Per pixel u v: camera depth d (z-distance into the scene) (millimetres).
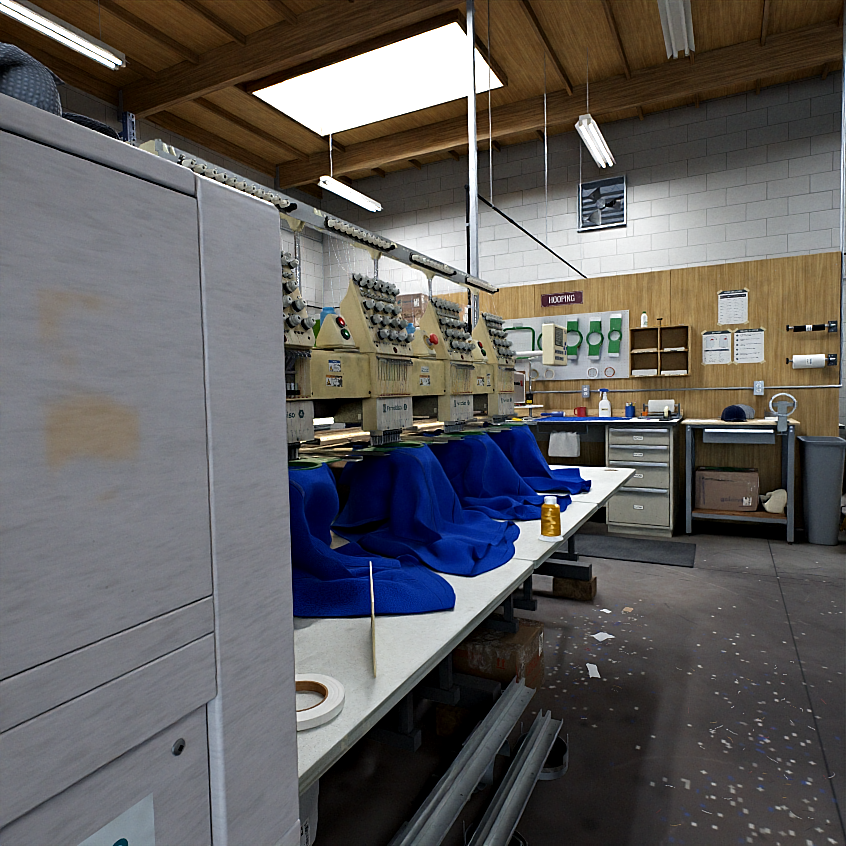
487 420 3159
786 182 6430
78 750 306
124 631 330
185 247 365
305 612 1119
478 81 6292
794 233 6423
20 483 280
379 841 1524
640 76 6065
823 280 4555
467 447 2057
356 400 1765
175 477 359
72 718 303
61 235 297
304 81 6630
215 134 7369
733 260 6709
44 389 290
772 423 4231
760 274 4749
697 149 6820
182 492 364
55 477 295
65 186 299
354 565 1290
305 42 5051
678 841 1502
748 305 4800
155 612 347
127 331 330
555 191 7610
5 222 274
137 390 336
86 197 309
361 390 1632
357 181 9013
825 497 4190
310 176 8090
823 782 1713
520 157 7802
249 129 7083
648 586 3428
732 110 6633
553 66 5820
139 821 349
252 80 6125
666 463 4453
